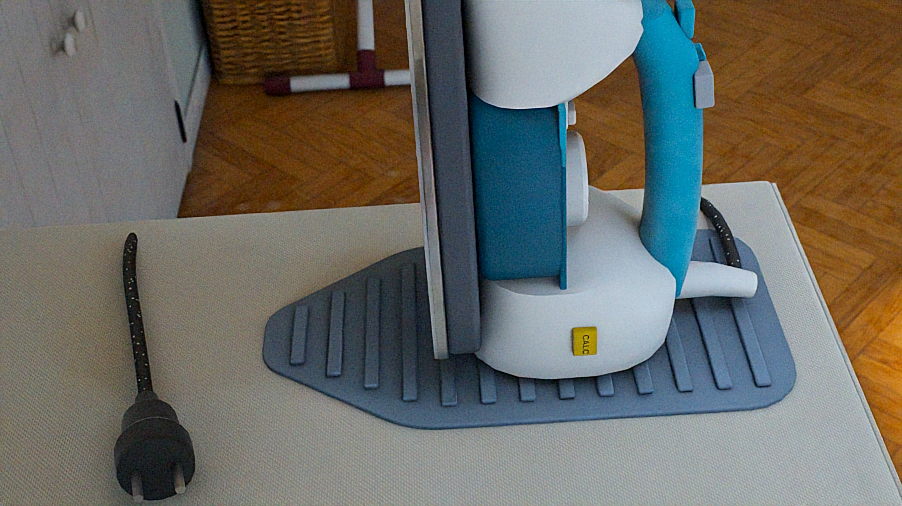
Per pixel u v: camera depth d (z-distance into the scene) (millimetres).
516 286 622
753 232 748
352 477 612
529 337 629
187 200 2214
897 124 2284
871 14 2615
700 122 604
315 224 778
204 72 2492
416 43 543
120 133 1821
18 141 1389
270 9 2427
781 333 672
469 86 577
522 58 552
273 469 619
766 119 2320
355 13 2743
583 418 632
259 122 2407
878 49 2500
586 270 629
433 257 589
